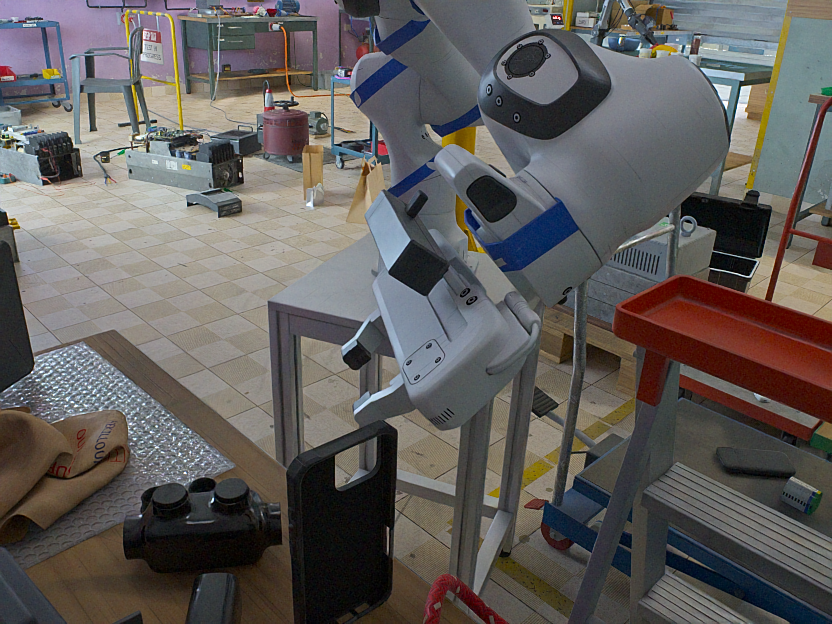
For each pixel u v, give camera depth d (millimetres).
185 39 7440
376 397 473
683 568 1432
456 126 1119
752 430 1676
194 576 538
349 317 1134
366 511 484
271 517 543
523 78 493
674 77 455
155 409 740
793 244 3833
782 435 1992
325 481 447
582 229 458
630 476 731
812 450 2093
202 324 2696
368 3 799
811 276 3404
